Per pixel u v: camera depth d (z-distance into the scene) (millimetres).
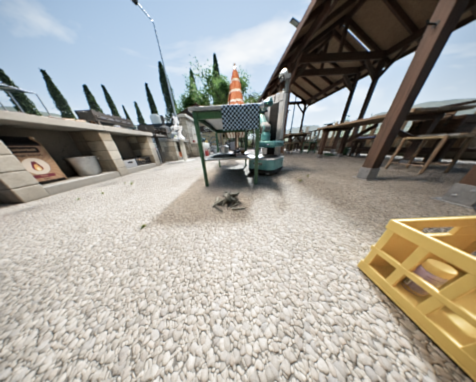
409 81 829
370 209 659
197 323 264
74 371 214
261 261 397
